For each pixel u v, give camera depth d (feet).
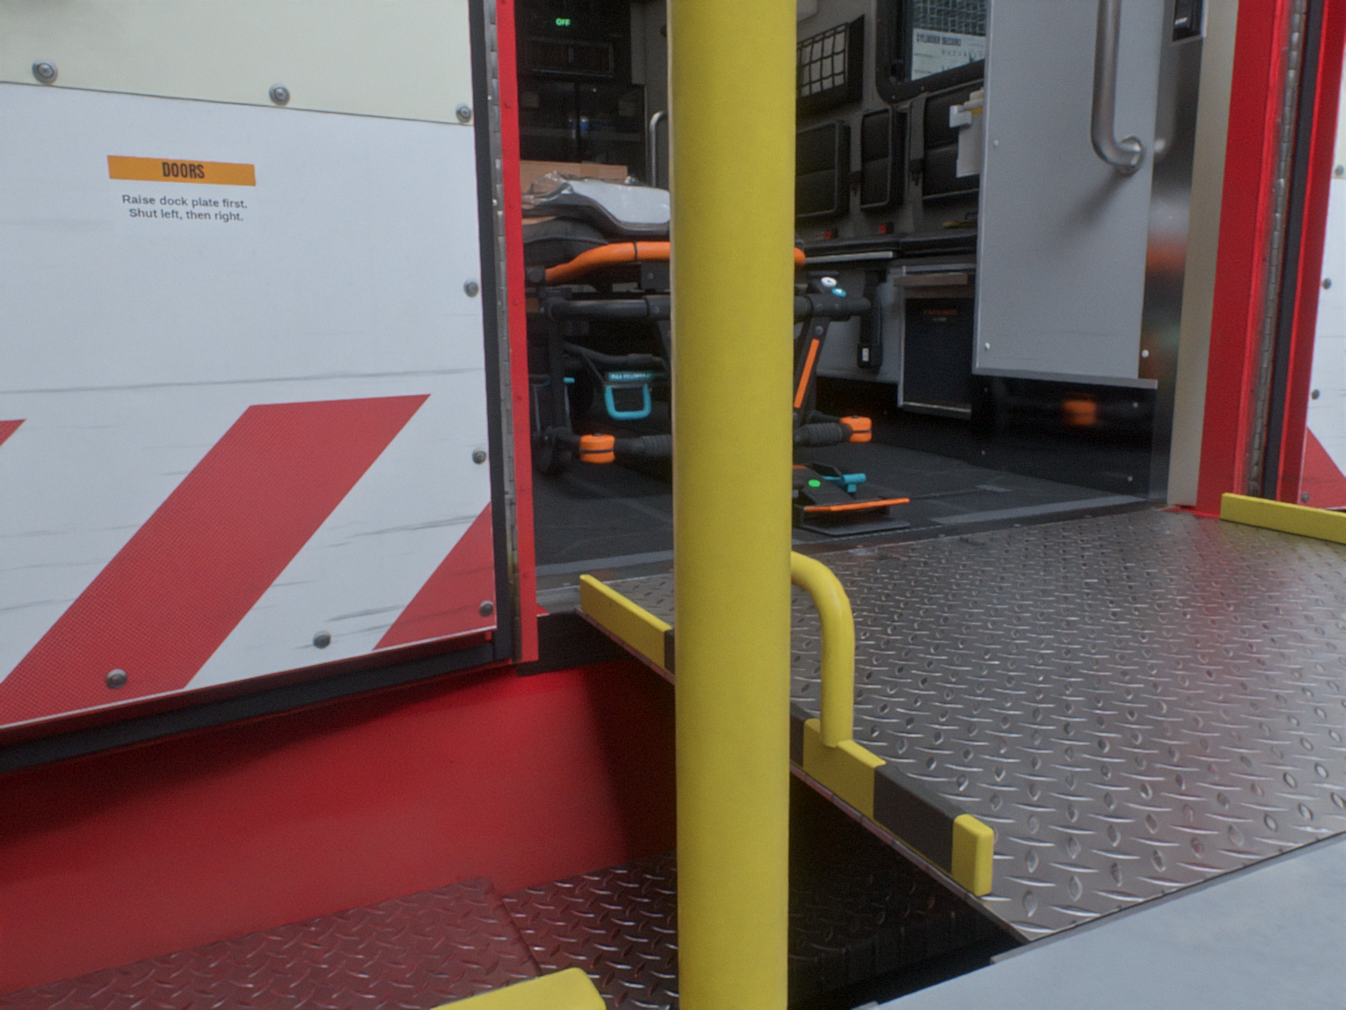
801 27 11.670
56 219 2.634
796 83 11.609
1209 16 5.166
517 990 1.344
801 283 8.823
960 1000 1.665
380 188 3.090
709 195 1.092
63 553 2.752
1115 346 5.853
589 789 4.059
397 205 3.126
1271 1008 1.638
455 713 3.772
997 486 6.209
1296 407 5.222
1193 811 2.268
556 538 4.972
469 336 3.320
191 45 2.747
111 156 2.681
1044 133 6.175
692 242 1.113
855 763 2.268
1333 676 3.059
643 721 4.112
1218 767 2.478
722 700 1.195
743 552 1.158
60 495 2.728
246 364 2.946
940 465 7.017
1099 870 2.039
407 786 3.740
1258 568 4.278
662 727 4.154
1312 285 5.089
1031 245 6.348
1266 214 5.118
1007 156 6.458
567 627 3.894
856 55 10.671
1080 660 3.219
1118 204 5.747
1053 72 6.072
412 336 3.212
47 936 3.310
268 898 3.592
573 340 7.648
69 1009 3.173
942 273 7.217
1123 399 5.831
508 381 3.568
